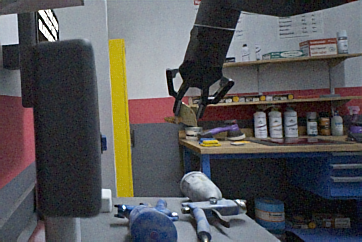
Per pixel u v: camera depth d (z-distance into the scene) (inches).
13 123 33.73
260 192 102.08
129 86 110.38
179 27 107.02
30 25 22.63
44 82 6.76
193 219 32.18
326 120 94.17
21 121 37.17
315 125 94.78
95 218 33.80
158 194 108.46
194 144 91.48
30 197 35.27
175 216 30.65
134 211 27.70
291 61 95.79
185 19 106.63
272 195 101.37
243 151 81.45
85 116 6.59
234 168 103.62
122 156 84.59
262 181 101.95
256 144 85.44
